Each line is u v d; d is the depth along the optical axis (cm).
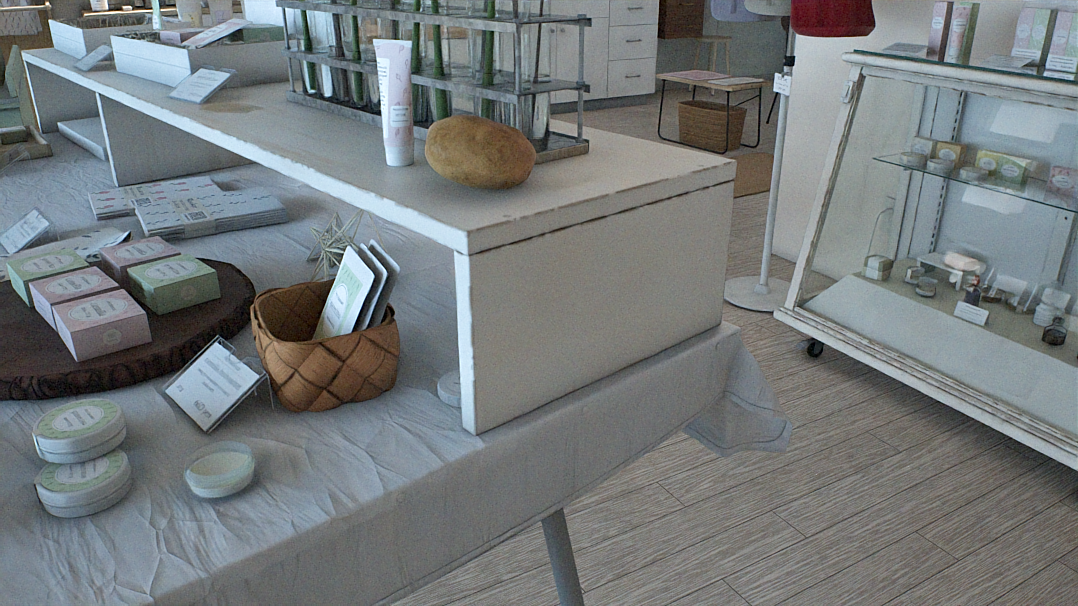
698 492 182.1
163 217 123.8
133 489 65.8
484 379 71.4
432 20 87.4
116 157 146.9
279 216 128.5
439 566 72.5
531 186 77.1
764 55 726.9
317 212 134.4
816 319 236.3
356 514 64.0
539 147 86.7
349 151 90.3
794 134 300.2
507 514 76.6
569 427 78.8
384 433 73.7
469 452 70.9
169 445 71.7
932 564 160.1
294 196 143.0
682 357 88.0
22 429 73.9
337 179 79.8
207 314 91.2
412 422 75.4
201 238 122.5
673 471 189.4
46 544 59.6
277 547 59.9
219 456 67.9
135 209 132.9
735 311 272.0
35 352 82.6
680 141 505.9
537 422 75.5
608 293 79.1
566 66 570.4
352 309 78.1
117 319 81.9
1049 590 153.0
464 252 66.0
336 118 107.6
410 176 80.5
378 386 78.5
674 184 80.7
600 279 77.7
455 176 73.2
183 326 88.3
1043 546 164.5
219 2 341.2
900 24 252.7
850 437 202.2
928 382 205.3
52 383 77.9
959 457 193.9
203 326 88.3
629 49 591.8
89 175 157.2
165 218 123.3
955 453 195.5
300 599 63.0
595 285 77.4
